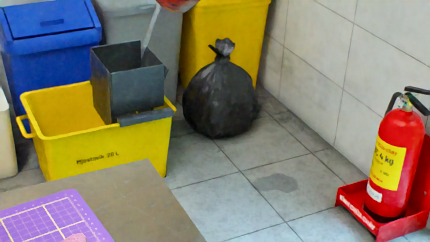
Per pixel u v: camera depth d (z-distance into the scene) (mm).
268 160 2279
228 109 2285
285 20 2494
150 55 2097
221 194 2095
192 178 2166
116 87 1926
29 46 2102
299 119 2542
